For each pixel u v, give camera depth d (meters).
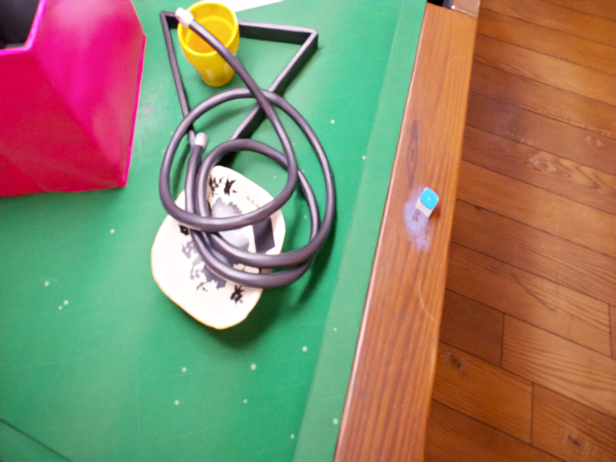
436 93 0.701
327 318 0.546
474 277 1.375
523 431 1.183
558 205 1.491
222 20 0.733
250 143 0.655
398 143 0.659
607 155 1.584
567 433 1.182
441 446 1.166
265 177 0.673
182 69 0.770
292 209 0.649
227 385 0.540
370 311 0.544
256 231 0.586
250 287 0.520
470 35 0.759
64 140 0.553
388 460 0.472
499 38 1.842
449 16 0.780
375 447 0.478
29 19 0.734
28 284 0.594
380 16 0.833
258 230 0.586
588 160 1.574
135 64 0.736
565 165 1.563
